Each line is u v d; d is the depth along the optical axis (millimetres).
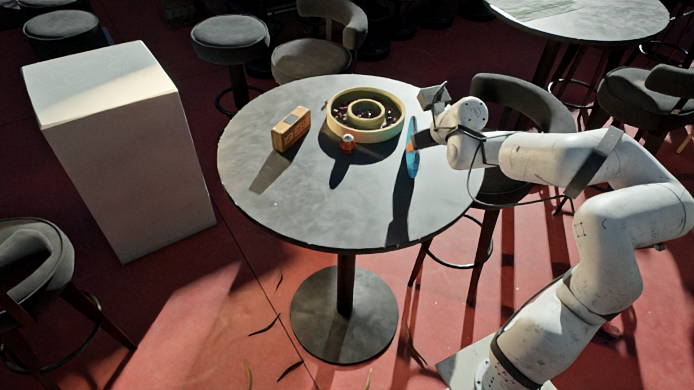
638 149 657
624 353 1949
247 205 1133
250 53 2263
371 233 1078
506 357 738
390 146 1317
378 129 1366
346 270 1745
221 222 2411
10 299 1236
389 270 2218
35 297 1324
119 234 2073
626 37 1859
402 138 1346
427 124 1399
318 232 1076
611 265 571
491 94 1680
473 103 902
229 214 2453
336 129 1338
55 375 1818
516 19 1962
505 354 738
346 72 2113
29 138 2865
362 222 1103
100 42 2734
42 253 1223
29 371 1507
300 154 1280
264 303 2069
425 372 1861
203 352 1897
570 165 642
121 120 1737
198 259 2235
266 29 2367
